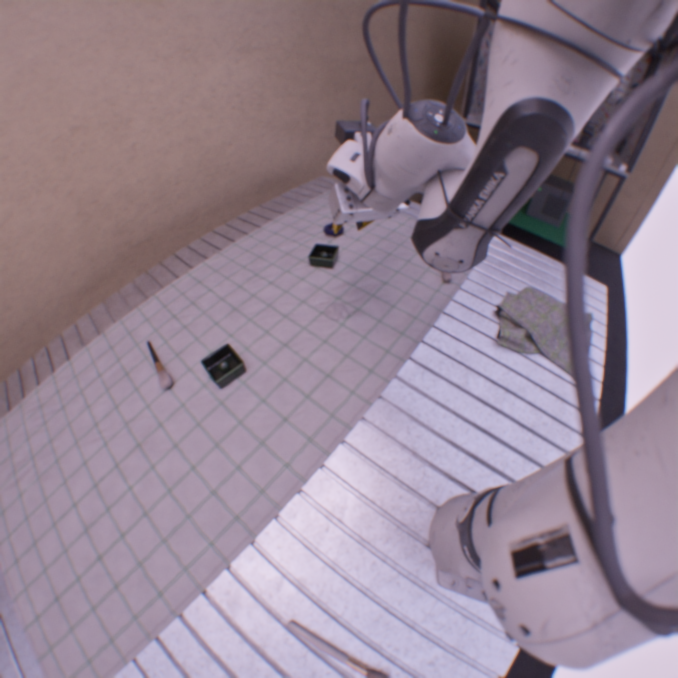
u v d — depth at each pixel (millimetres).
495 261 834
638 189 1744
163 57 622
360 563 368
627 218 1953
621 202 1918
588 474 75
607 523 66
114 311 743
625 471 89
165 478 450
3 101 378
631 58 98
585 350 78
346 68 1174
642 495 76
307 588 345
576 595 75
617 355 1442
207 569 356
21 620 244
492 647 266
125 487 432
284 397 561
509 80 148
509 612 96
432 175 326
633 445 92
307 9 836
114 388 572
